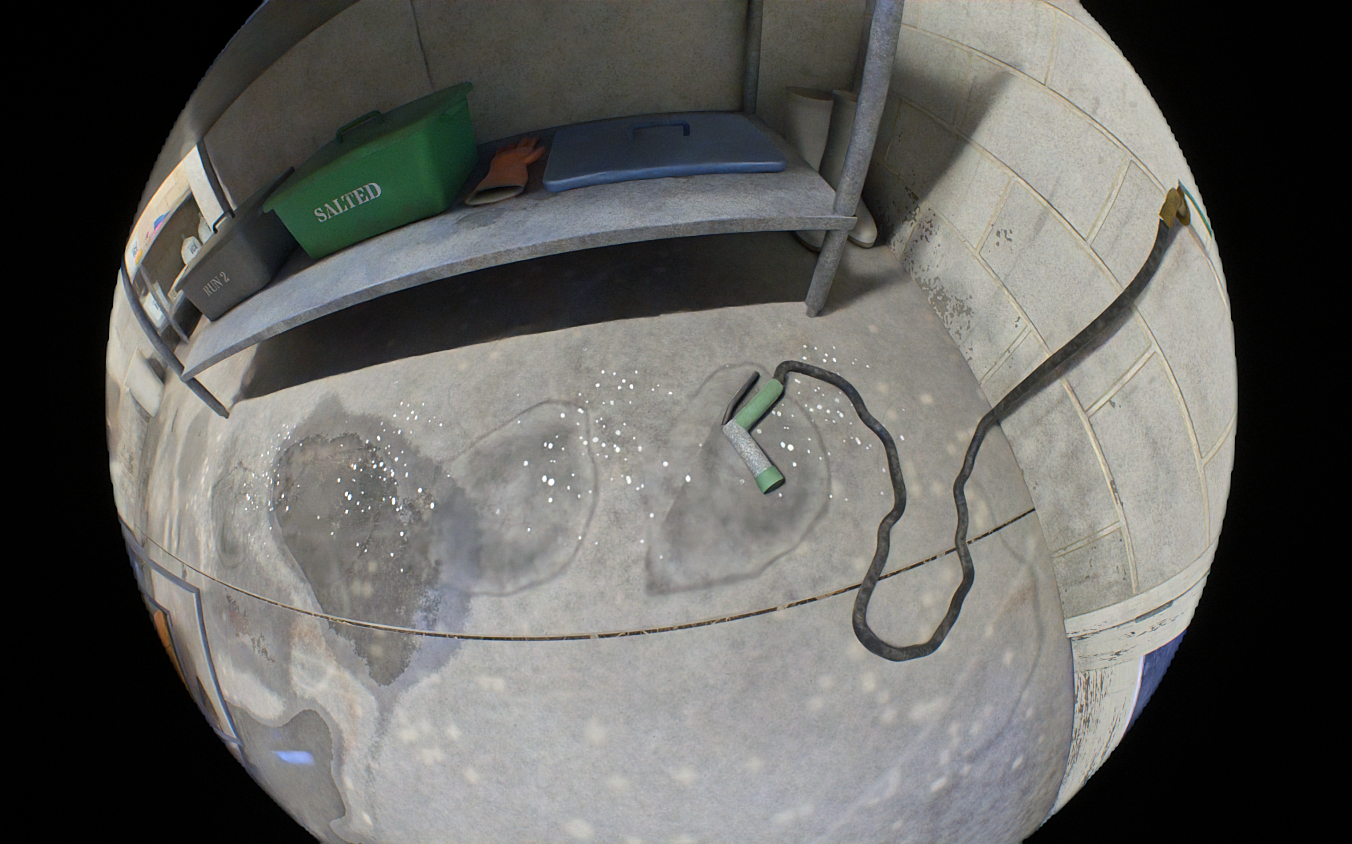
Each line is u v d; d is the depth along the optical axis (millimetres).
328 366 767
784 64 785
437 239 569
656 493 592
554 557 538
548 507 581
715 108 898
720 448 631
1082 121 238
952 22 388
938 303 781
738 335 762
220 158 444
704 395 687
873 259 905
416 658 434
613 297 831
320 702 344
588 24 648
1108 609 278
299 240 541
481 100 758
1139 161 154
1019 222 477
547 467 619
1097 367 363
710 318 788
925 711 370
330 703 350
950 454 602
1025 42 252
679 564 532
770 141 742
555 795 332
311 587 471
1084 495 395
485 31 596
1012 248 514
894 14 269
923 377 697
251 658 339
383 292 536
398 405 693
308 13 208
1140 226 208
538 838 280
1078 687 275
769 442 634
